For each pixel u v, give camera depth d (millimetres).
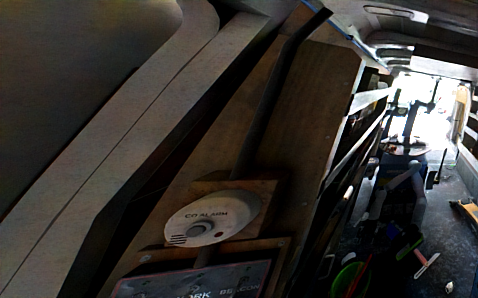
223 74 309
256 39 328
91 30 240
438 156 3789
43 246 241
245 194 277
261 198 290
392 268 1009
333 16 509
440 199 1712
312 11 417
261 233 323
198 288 263
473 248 1220
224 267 275
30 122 236
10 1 187
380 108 1394
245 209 265
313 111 355
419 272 1009
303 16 400
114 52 269
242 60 326
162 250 269
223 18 336
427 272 1016
